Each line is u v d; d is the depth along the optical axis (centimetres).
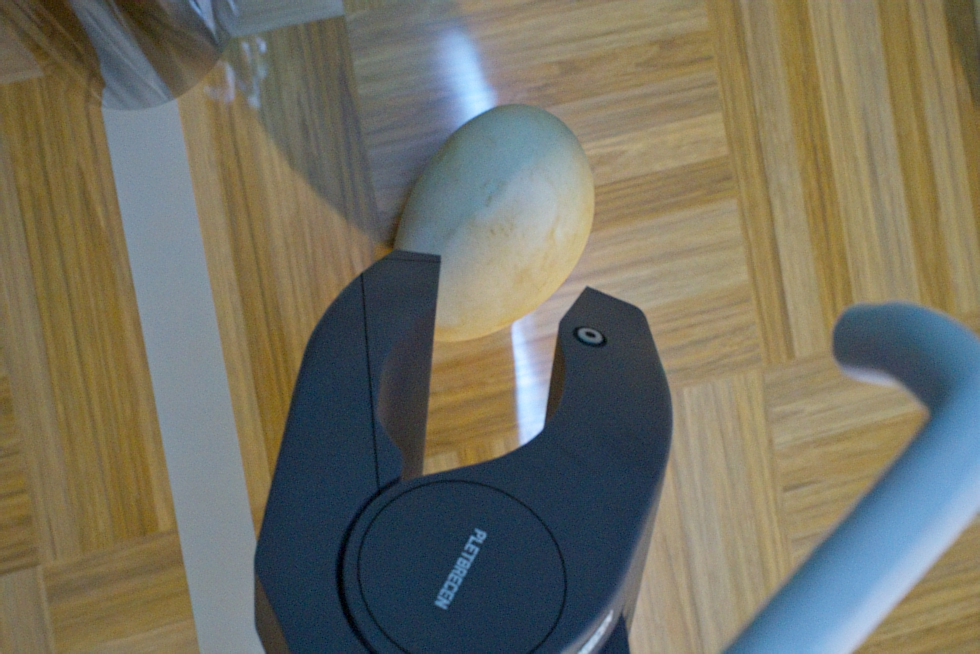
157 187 36.2
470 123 34.0
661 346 38.7
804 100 39.4
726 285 39.0
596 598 19.5
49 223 35.7
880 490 7.5
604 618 19.5
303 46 36.8
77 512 35.8
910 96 40.0
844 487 39.6
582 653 19.2
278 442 36.8
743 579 39.1
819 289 39.5
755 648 7.5
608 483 21.5
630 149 38.5
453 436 37.6
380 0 37.2
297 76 36.8
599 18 38.3
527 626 18.9
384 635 18.4
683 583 38.8
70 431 35.8
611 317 26.6
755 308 39.1
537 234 32.8
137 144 36.1
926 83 40.1
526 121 33.4
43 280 35.7
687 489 38.8
